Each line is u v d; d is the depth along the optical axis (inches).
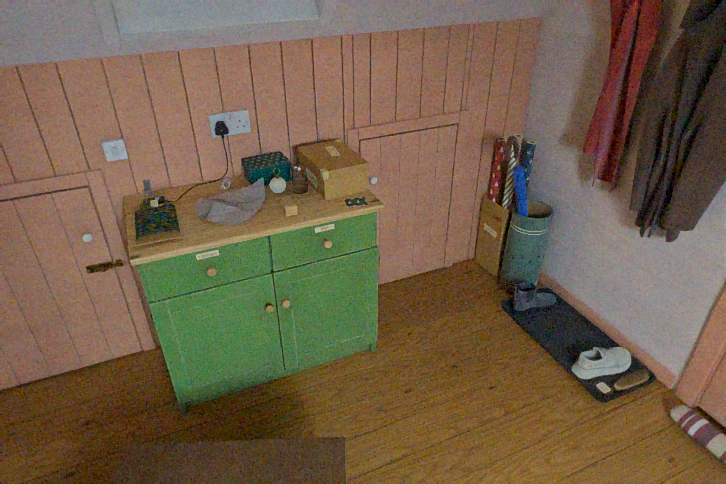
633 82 72.42
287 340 79.44
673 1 68.73
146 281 65.45
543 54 92.45
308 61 77.40
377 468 71.59
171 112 72.96
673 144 67.17
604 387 81.76
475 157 100.35
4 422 78.14
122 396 82.28
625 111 75.57
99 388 83.69
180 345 71.91
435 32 83.53
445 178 99.12
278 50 74.77
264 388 83.54
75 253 76.86
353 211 71.73
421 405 80.51
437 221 103.91
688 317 77.37
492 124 97.95
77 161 71.12
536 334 93.62
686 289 76.62
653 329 83.79
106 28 60.49
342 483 50.96
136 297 84.66
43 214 72.22
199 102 73.88
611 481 69.61
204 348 73.90
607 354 83.89
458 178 100.45
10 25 56.13
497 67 91.91
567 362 87.75
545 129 96.25
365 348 90.54
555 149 95.03
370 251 77.31
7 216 70.43
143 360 88.92
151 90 70.46
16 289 75.92
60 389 83.55
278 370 81.88
